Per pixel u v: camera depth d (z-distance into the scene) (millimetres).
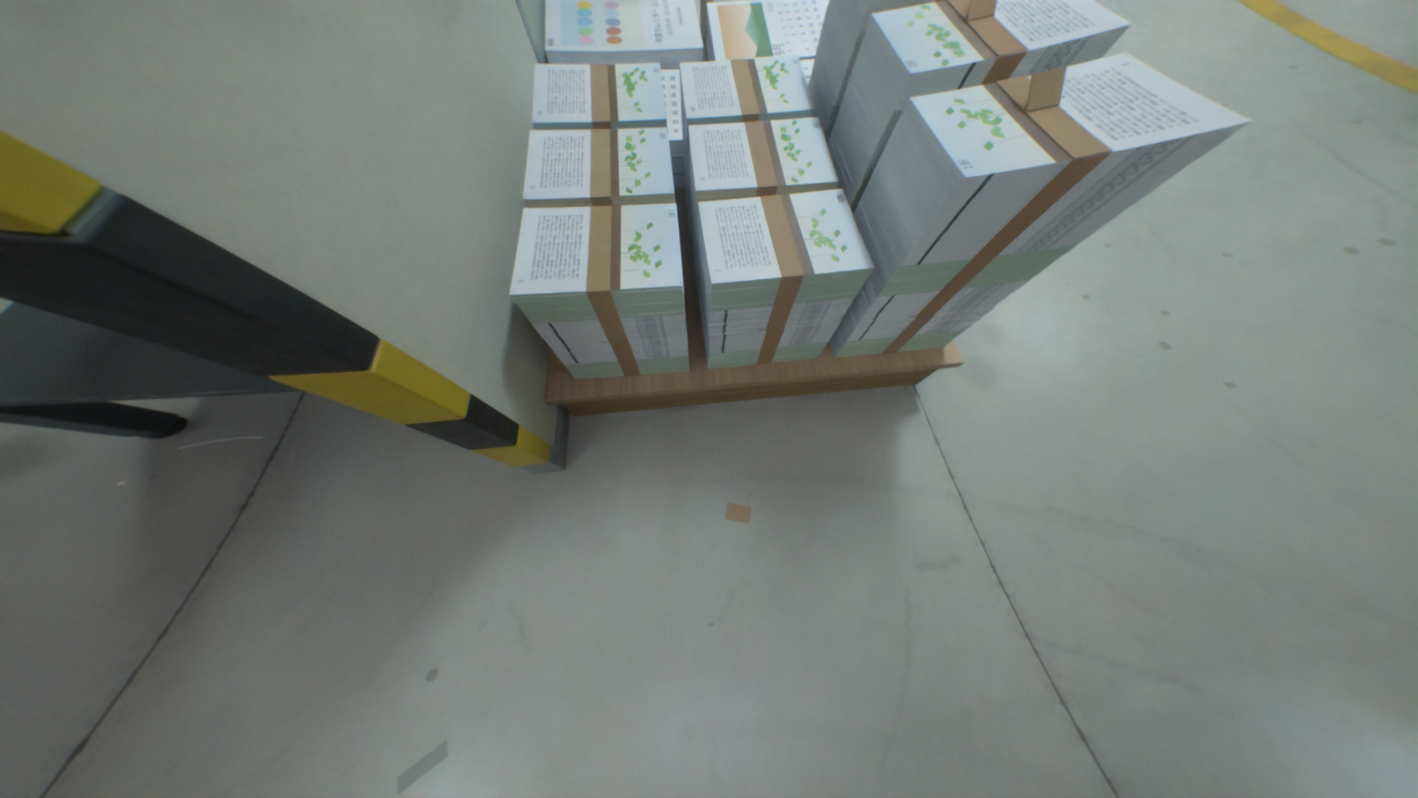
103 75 200
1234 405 726
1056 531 626
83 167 187
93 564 606
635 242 441
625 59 809
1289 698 556
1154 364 763
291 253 245
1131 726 531
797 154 515
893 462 671
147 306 209
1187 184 968
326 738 515
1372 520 650
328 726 519
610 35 820
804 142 527
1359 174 950
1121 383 745
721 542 608
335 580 586
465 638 552
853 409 716
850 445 684
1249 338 785
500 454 508
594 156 509
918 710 523
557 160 504
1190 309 817
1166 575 605
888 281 451
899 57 416
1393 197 918
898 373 675
